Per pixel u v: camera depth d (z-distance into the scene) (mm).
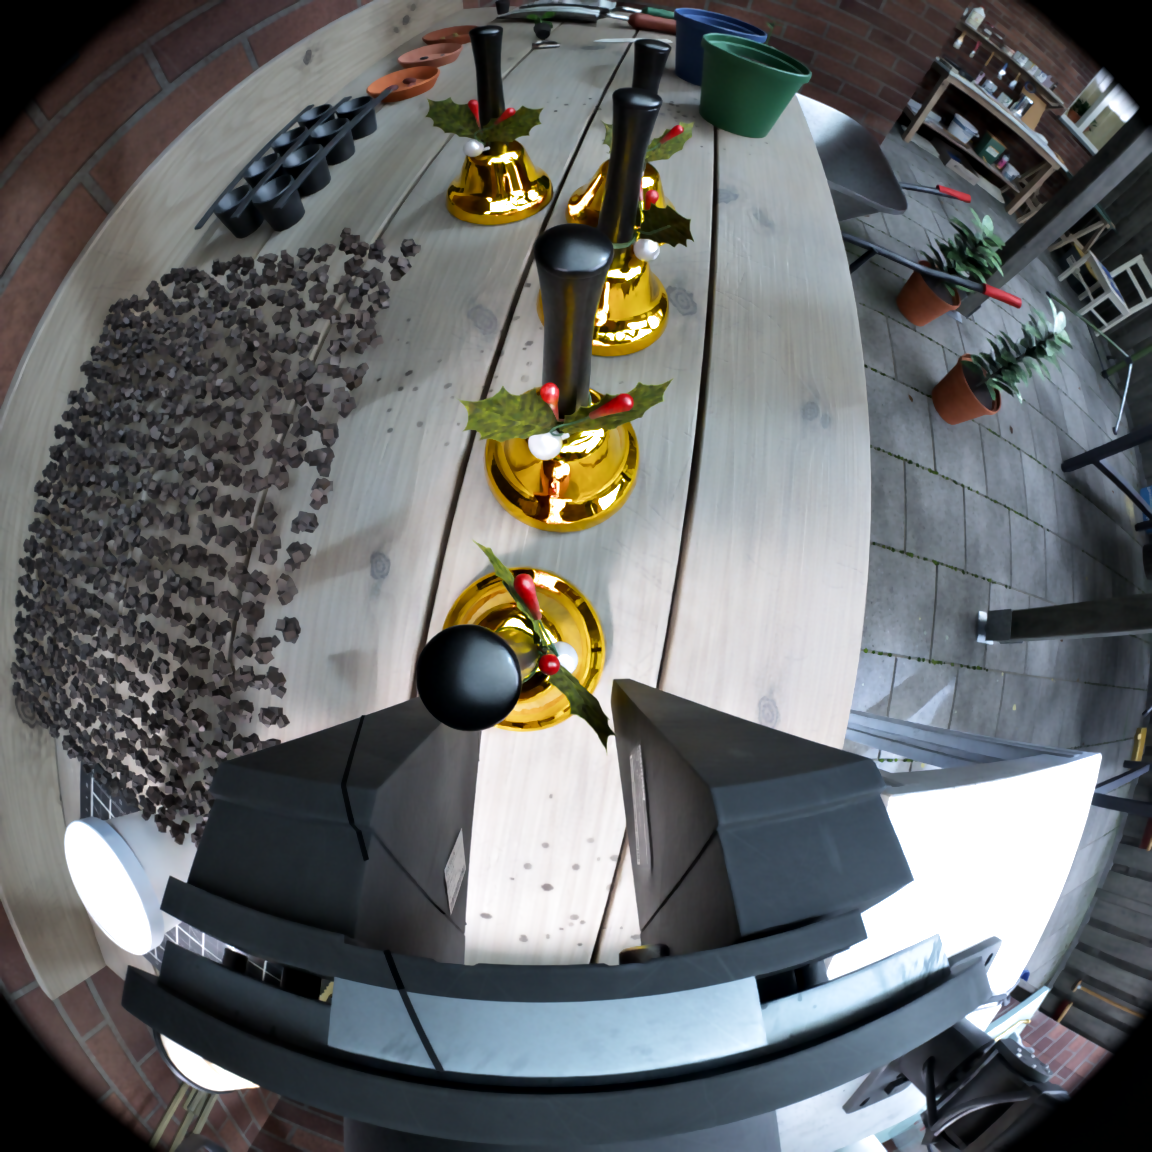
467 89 272
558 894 188
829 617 215
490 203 226
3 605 125
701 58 251
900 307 1264
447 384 221
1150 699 1122
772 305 241
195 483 206
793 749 61
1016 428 1254
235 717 190
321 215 237
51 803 147
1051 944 913
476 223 237
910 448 1183
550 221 241
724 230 249
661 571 213
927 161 1594
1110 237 1044
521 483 196
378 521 209
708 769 57
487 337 226
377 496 211
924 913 164
